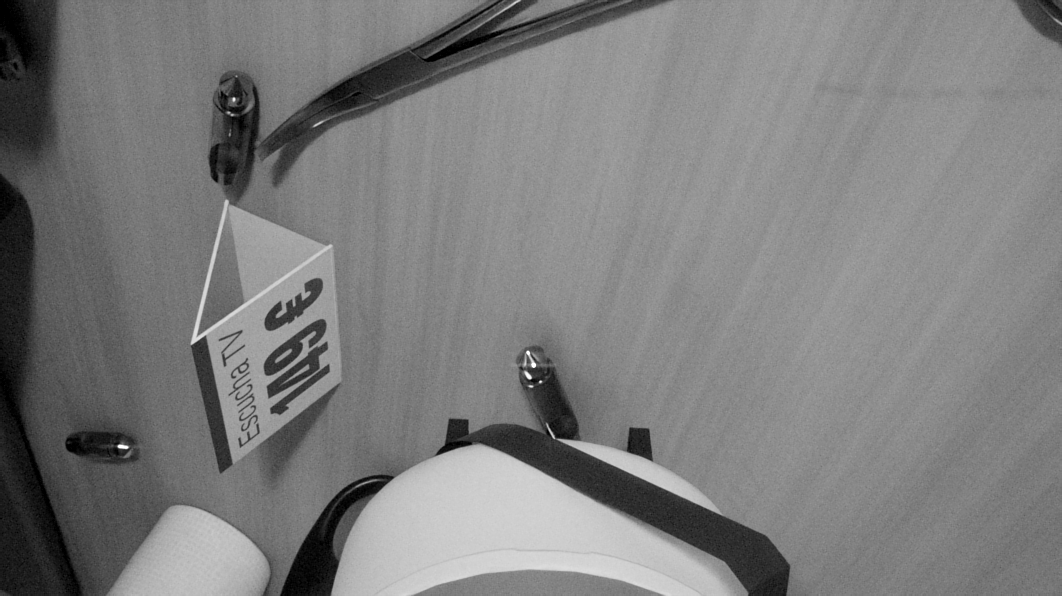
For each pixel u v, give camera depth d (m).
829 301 0.228
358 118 0.248
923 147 0.196
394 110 0.242
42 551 0.492
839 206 0.211
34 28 0.272
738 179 0.217
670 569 0.197
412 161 0.250
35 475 0.460
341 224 0.275
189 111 0.270
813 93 0.197
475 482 0.211
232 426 0.296
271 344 0.288
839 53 0.190
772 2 0.189
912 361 0.230
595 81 0.215
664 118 0.214
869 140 0.199
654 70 0.207
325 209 0.274
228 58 0.252
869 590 0.290
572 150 0.229
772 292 0.233
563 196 0.239
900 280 0.217
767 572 0.181
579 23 0.207
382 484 0.345
